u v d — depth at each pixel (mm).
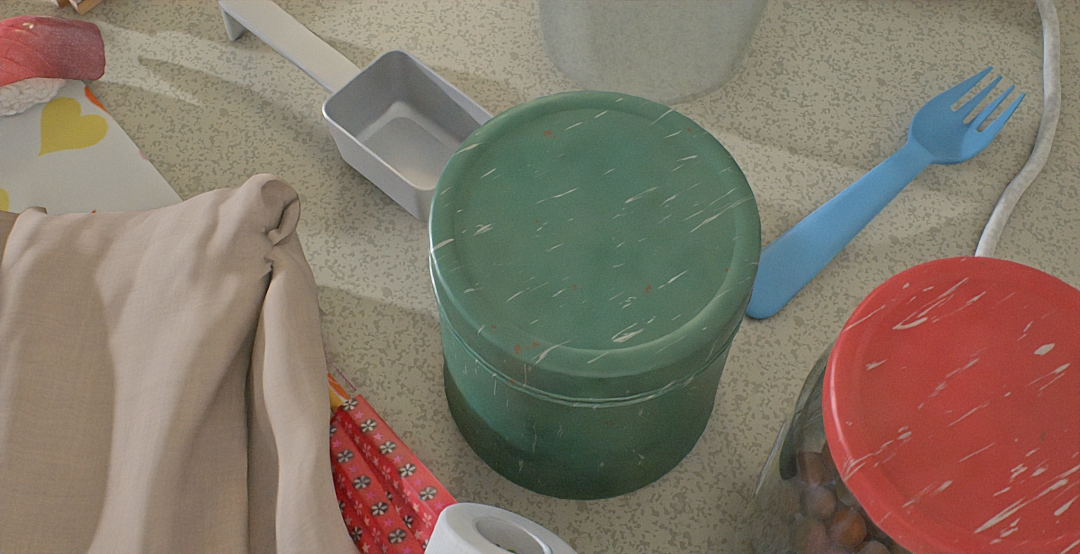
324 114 488
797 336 481
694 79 541
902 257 499
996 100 528
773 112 533
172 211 458
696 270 377
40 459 424
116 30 548
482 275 374
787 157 522
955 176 519
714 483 451
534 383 371
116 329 446
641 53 547
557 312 369
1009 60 550
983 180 518
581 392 369
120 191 503
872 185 502
